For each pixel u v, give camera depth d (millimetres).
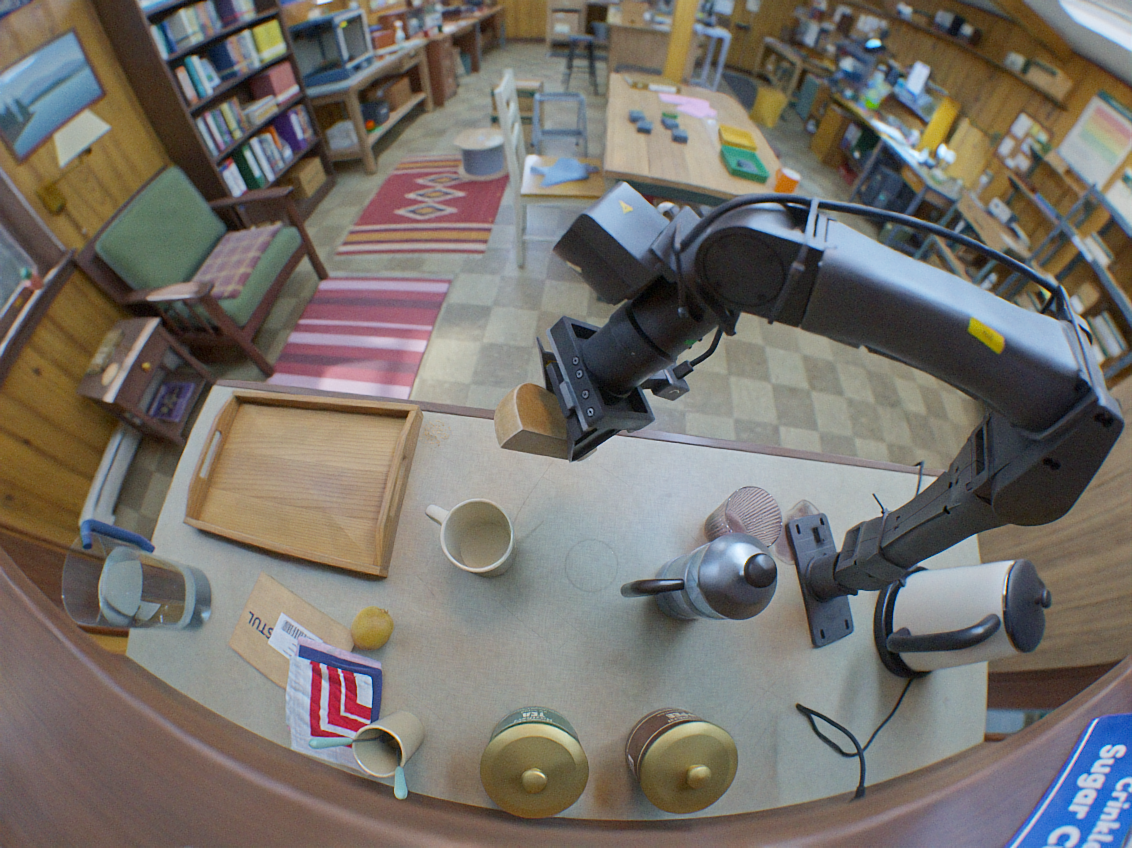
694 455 551
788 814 299
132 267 1085
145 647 380
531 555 486
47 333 860
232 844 56
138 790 56
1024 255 1248
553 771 298
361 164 2613
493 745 312
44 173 610
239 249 1470
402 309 1841
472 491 522
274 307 1880
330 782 81
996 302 125
